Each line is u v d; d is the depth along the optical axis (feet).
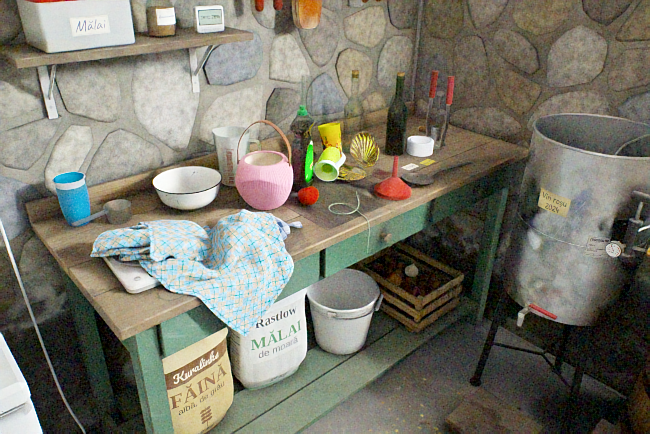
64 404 5.926
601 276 5.205
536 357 7.521
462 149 6.769
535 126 5.336
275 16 5.896
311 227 4.880
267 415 5.962
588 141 5.883
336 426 6.400
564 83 6.287
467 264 8.291
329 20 6.442
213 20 4.936
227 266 4.100
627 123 5.607
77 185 4.631
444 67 7.493
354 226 4.911
